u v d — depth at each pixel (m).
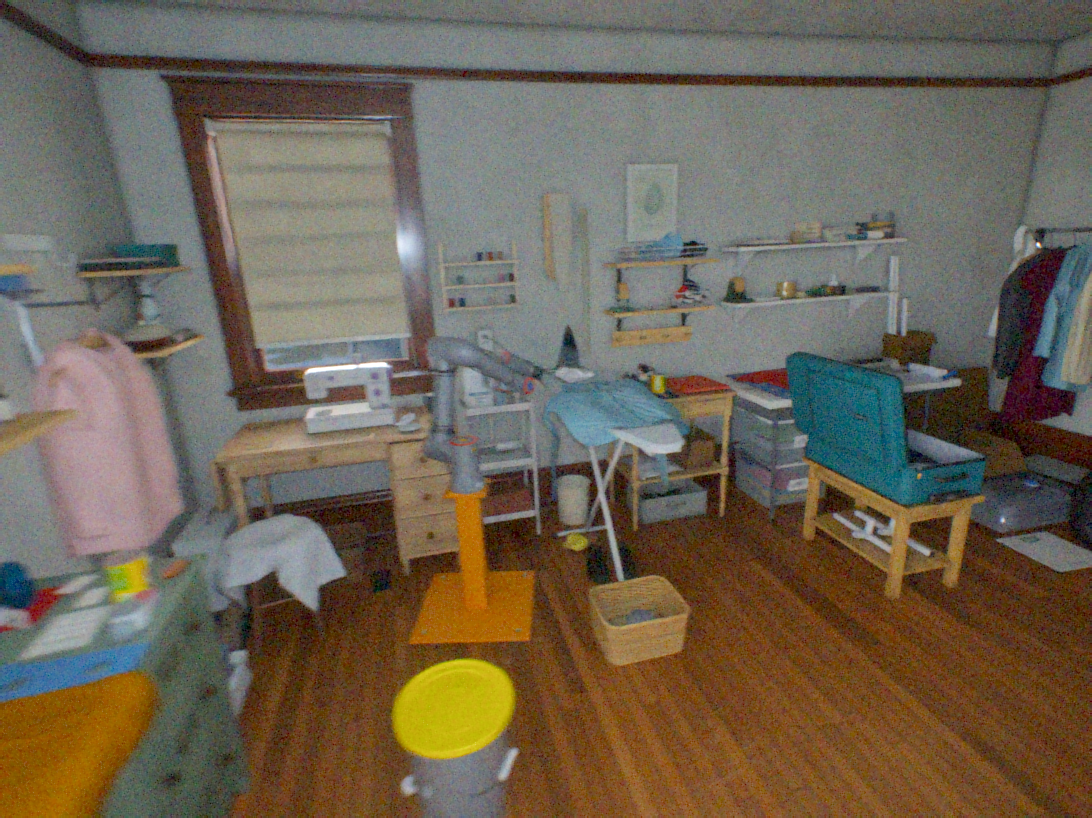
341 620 2.533
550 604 2.576
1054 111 3.579
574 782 1.733
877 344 3.804
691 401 3.048
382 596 2.692
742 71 3.101
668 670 2.158
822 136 3.315
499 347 3.171
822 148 3.335
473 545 2.453
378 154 2.786
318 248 2.826
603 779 1.739
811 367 2.576
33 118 2.010
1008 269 3.904
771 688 2.056
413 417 2.831
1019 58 3.496
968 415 4.035
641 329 3.355
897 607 2.466
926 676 2.088
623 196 3.120
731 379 3.421
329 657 2.308
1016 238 3.463
